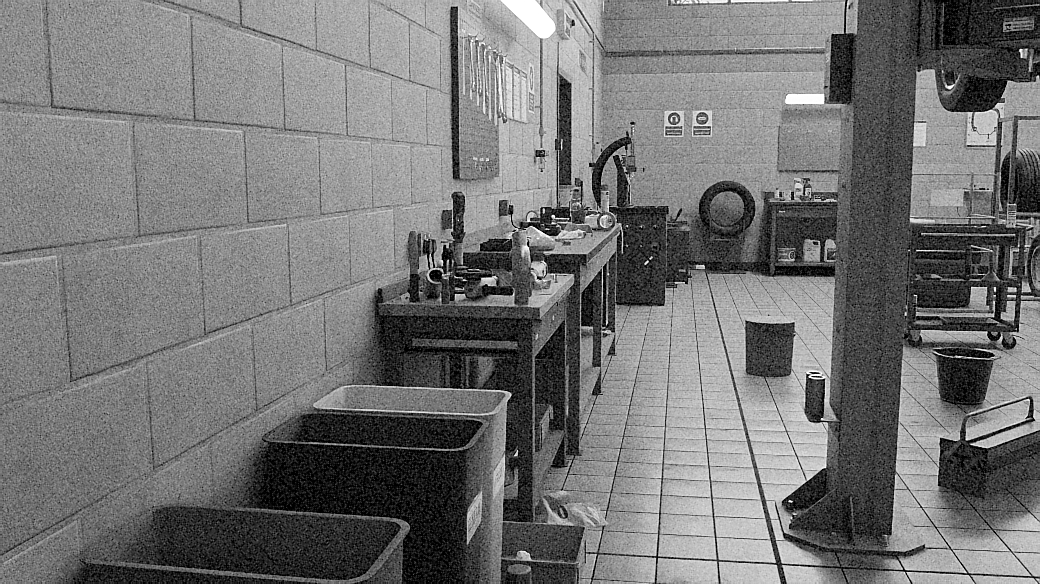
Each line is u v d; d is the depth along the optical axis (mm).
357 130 2859
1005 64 3576
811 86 11301
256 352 2201
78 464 1539
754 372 5698
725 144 11568
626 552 3049
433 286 3111
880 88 2953
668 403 5018
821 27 11190
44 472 1454
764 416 4741
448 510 2103
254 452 2200
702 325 7563
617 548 3083
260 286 2215
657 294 8679
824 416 3176
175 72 1815
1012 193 8059
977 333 7135
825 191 11443
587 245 4401
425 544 2127
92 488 1578
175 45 1812
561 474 3845
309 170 2496
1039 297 8152
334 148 2672
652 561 2977
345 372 2802
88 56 1541
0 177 1345
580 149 9236
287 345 2378
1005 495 3546
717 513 3394
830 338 6951
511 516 3376
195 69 1891
